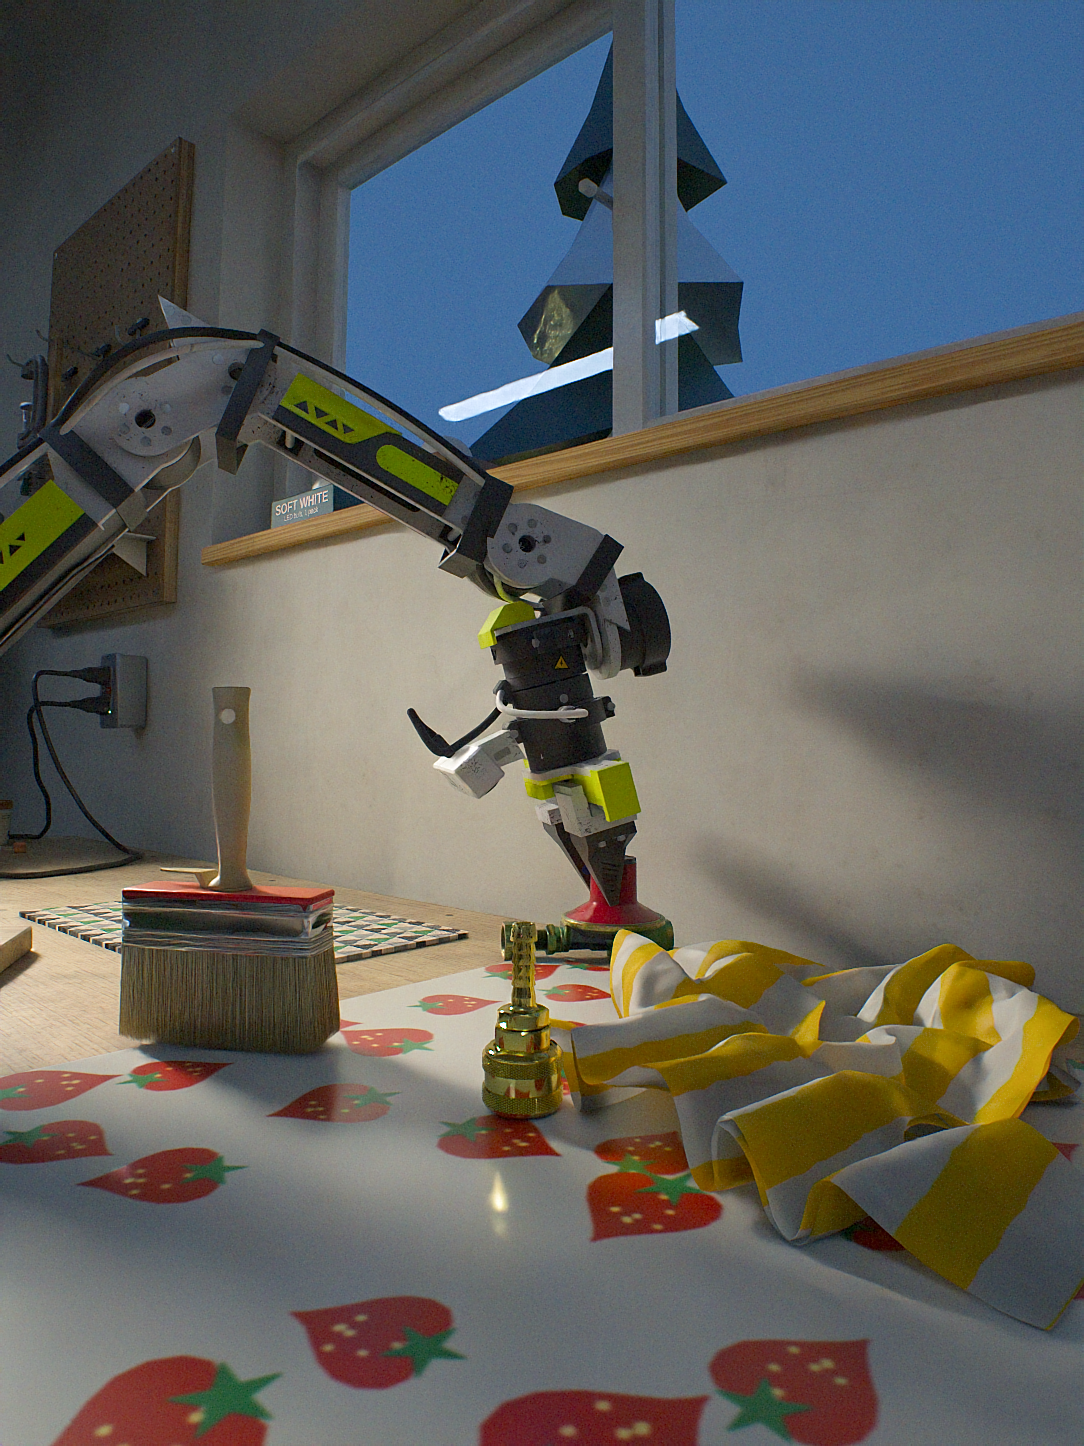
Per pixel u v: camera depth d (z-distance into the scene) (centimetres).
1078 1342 22.0
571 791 60.4
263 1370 21.2
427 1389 20.7
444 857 89.9
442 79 111.0
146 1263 25.6
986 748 57.2
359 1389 20.6
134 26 144.8
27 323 171.2
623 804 57.2
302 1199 29.7
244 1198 29.6
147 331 130.5
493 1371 21.3
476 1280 25.2
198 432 56.2
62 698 153.6
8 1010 50.6
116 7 150.4
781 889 66.3
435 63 107.4
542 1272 25.7
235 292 123.5
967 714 58.0
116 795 138.7
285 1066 42.2
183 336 52.8
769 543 67.5
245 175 124.4
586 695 63.9
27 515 53.5
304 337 127.6
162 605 129.9
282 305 127.8
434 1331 22.9
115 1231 27.2
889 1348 22.1
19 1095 37.7
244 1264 25.7
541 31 101.2
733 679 69.3
